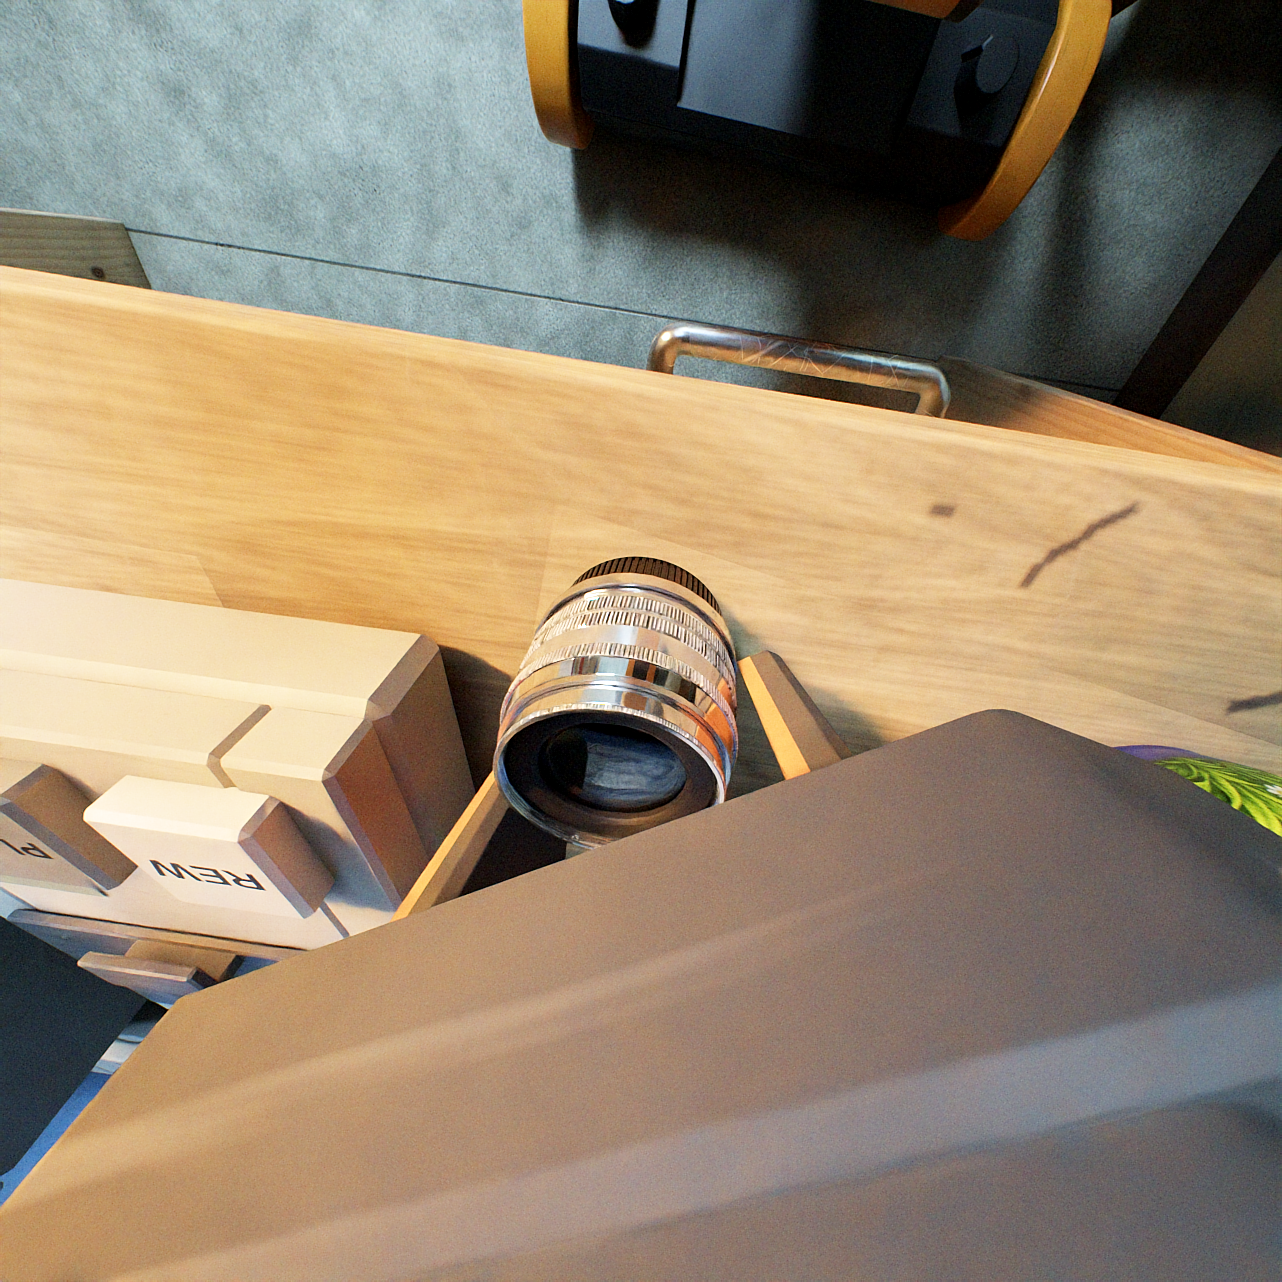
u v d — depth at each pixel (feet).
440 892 0.226
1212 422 2.122
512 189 2.323
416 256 2.521
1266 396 1.936
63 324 0.302
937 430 0.298
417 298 2.636
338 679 0.349
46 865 0.336
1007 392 1.950
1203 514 0.305
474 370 0.295
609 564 0.358
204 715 0.312
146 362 0.311
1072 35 1.513
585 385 0.295
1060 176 2.120
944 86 1.554
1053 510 0.313
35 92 2.275
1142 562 0.328
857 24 1.536
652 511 0.340
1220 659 0.369
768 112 1.671
